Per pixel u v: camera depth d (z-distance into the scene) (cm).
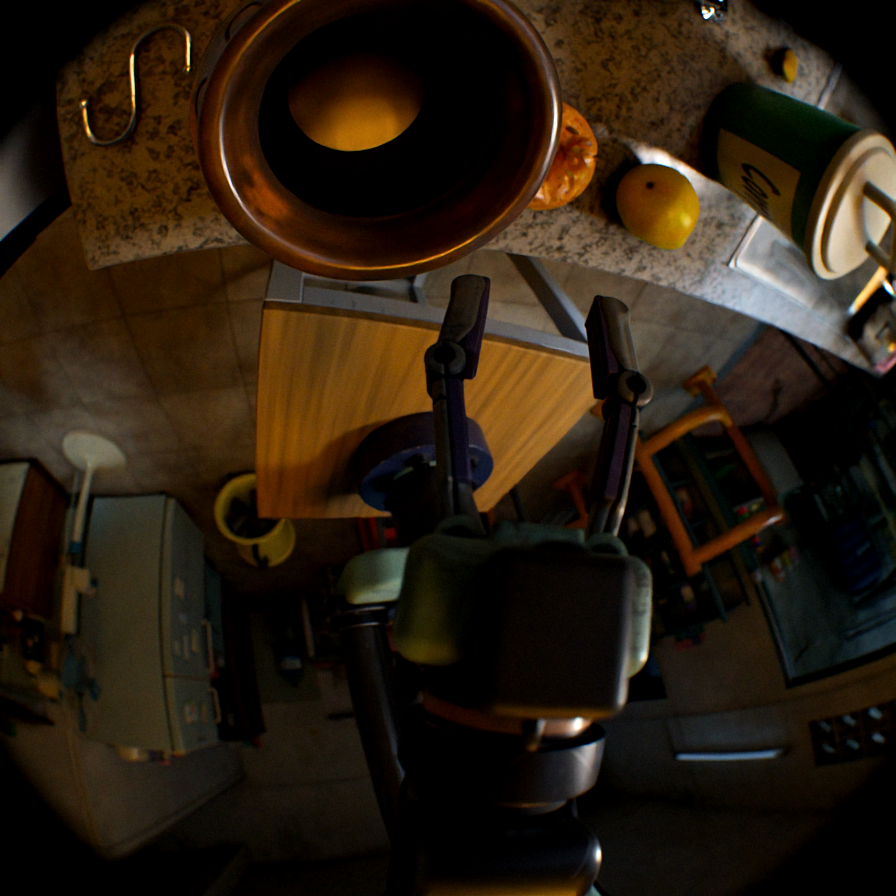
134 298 88.9
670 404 234.8
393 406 40.9
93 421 120.1
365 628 35.4
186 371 120.8
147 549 153.4
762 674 169.5
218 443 159.0
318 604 394.1
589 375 44.6
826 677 122.1
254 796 259.6
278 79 12.4
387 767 27.5
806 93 13.3
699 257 31.4
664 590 231.9
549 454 248.9
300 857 225.3
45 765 61.2
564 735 5.8
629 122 19.2
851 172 9.5
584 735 6.0
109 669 112.1
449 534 8.3
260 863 204.0
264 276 102.2
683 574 251.5
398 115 16.7
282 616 397.0
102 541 145.7
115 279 80.5
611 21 12.2
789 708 141.0
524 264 58.9
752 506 268.9
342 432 42.3
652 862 135.8
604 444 10.4
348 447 45.0
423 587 7.1
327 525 258.2
